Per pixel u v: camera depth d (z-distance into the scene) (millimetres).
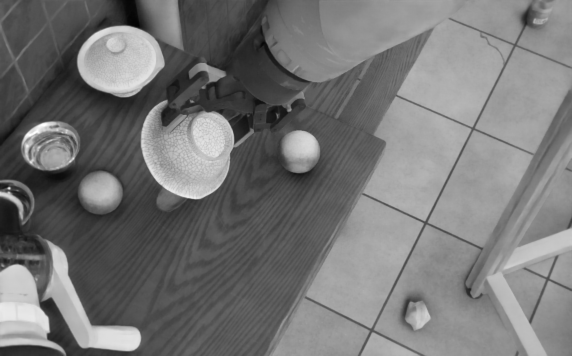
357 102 1691
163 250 1100
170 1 1287
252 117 941
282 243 1109
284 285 1080
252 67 825
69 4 1180
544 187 1495
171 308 1062
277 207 1134
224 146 938
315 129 1195
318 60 777
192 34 1621
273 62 811
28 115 1197
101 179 1086
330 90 1704
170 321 1054
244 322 1055
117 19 1325
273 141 1184
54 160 1135
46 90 1223
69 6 1182
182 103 864
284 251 1103
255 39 825
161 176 924
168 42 1357
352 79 1719
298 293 1076
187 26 1583
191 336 1045
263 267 1092
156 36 1340
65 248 1099
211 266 1091
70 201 1132
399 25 725
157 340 1042
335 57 771
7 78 1120
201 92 877
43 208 1126
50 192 1138
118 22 1281
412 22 723
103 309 1060
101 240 1106
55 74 1227
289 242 1109
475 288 1879
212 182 956
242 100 866
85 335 971
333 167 1166
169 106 865
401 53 1753
